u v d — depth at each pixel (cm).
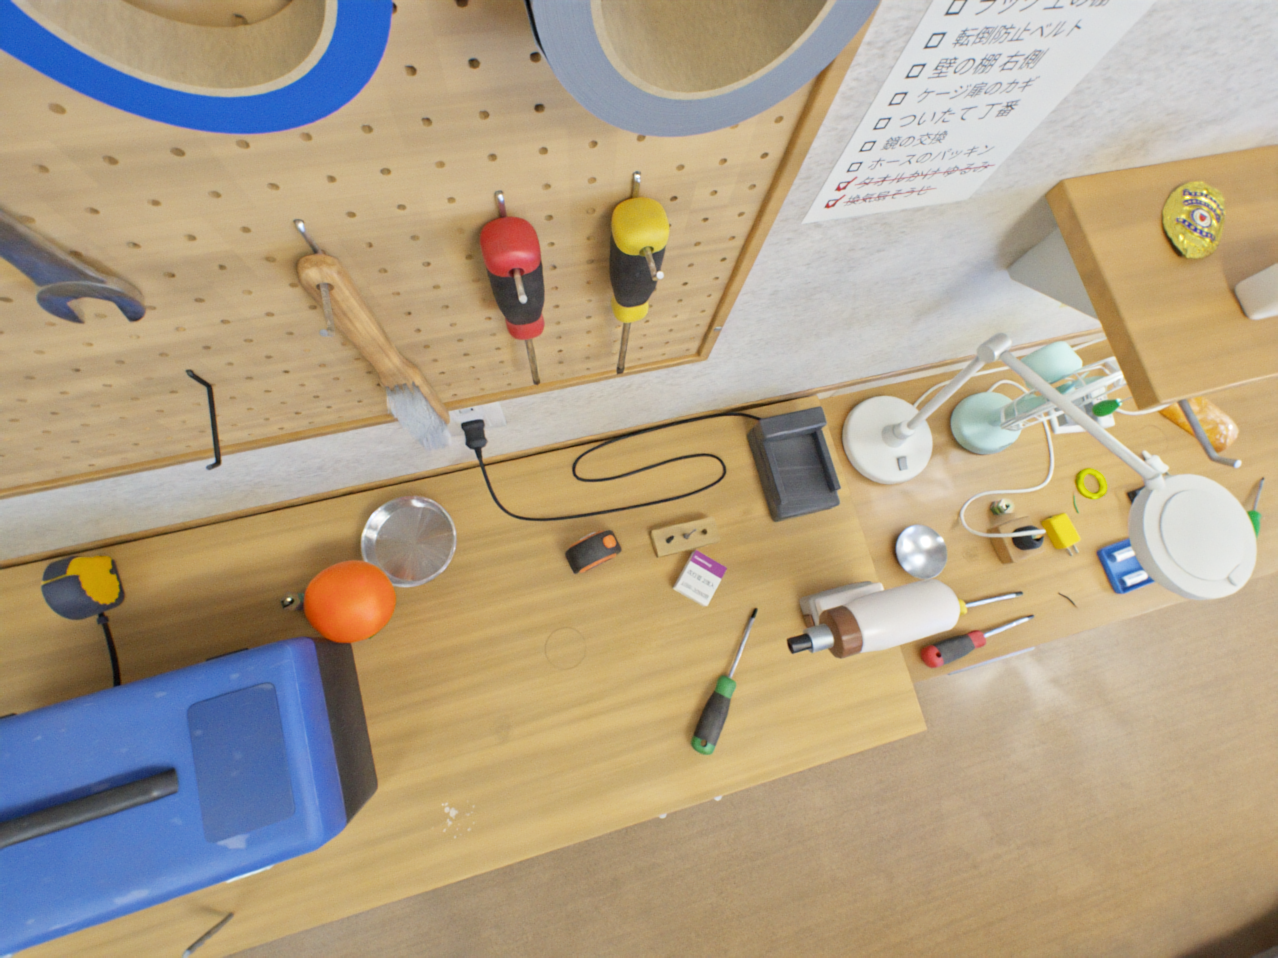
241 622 75.6
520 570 80.8
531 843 73.6
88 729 55.7
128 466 50.8
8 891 52.4
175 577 75.9
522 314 37.1
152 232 27.8
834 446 95.3
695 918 149.5
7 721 55.4
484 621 78.8
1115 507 98.3
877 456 92.8
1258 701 178.7
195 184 25.8
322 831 56.7
